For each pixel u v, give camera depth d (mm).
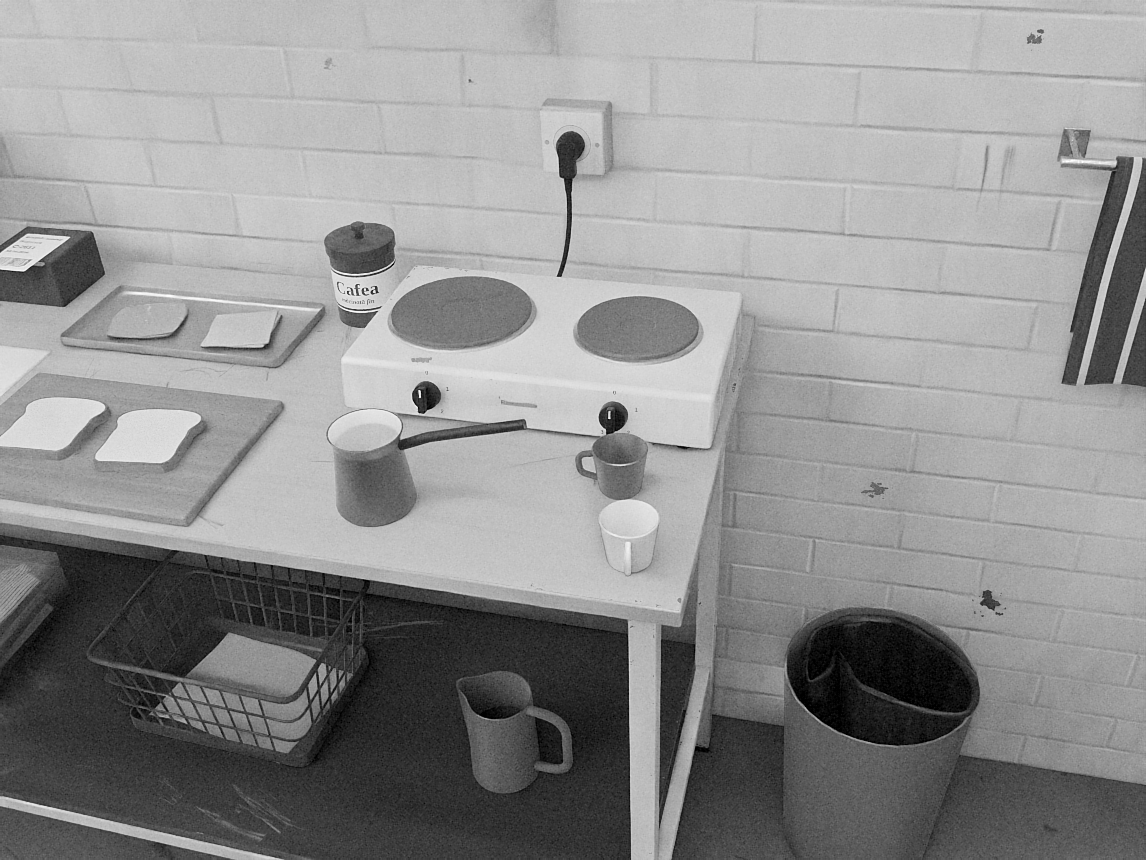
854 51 1393
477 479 1313
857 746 1589
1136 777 1946
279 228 1751
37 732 1832
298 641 1963
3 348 1605
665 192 1559
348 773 1744
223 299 1687
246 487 1317
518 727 1633
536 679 1887
